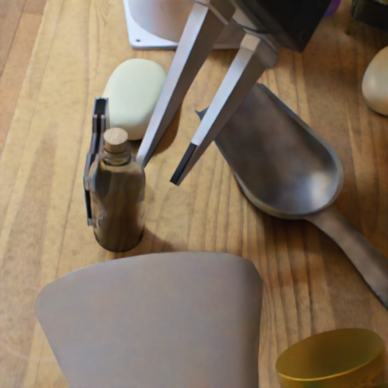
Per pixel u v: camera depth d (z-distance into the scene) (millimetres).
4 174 553
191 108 621
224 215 549
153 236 529
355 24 701
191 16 433
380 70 631
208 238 533
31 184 549
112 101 572
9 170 556
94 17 688
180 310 250
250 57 477
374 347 430
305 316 499
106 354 244
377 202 574
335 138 616
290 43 471
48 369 454
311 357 444
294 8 450
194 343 247
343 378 410
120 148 447
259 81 653
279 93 645
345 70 676
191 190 562
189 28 434
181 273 257
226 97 481
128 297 250
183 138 597
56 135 584
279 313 498
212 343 249
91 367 244
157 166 574
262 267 522
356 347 438
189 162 486
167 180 566
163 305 250
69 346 250
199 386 241
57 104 608
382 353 425
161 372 240
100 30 677
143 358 242
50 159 567
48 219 530
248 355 257
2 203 535
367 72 640
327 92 653
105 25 682
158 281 253
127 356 242
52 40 660
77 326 249
